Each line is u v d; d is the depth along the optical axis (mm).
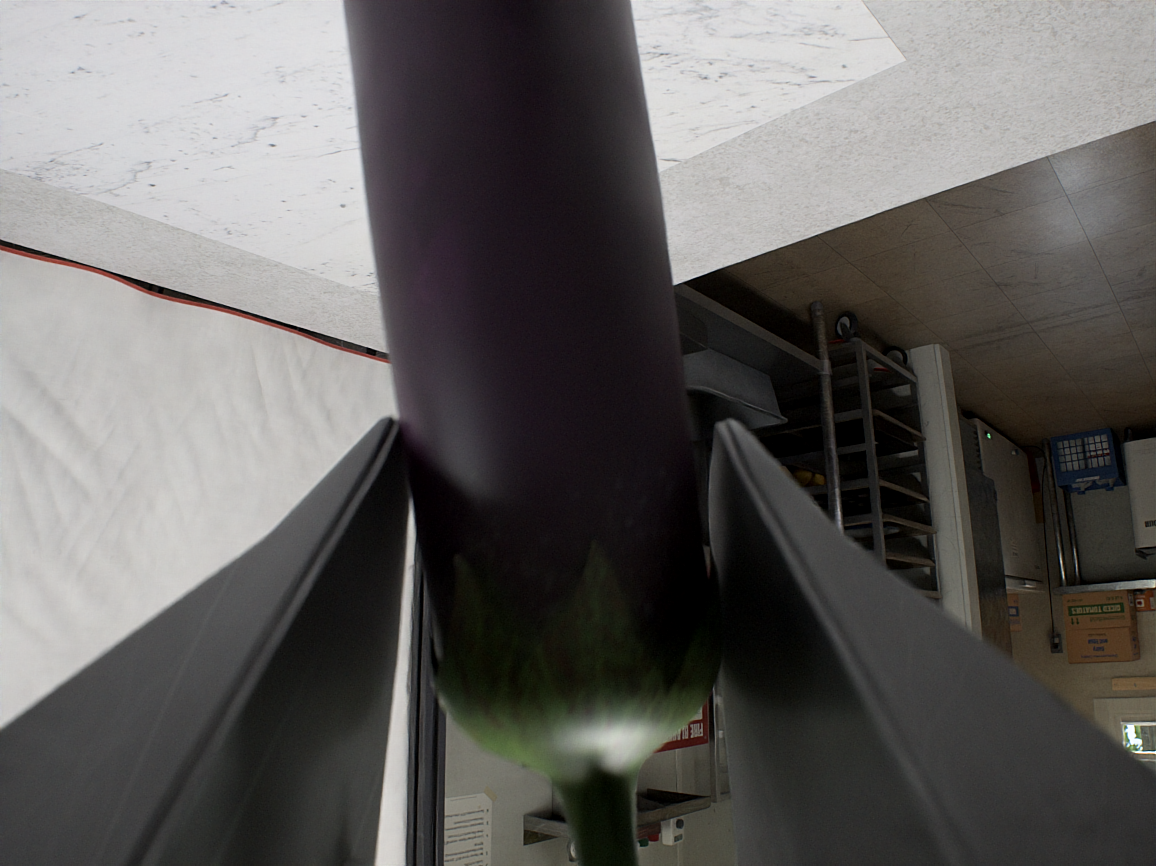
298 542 68
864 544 2948
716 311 2028
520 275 82
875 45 427
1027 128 494
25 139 495
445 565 81
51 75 436
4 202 572
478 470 79
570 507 77
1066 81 446
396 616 90
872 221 2039
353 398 895
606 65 94
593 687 73
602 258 84
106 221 610
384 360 937
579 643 73
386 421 92
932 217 2008
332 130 507
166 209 596
